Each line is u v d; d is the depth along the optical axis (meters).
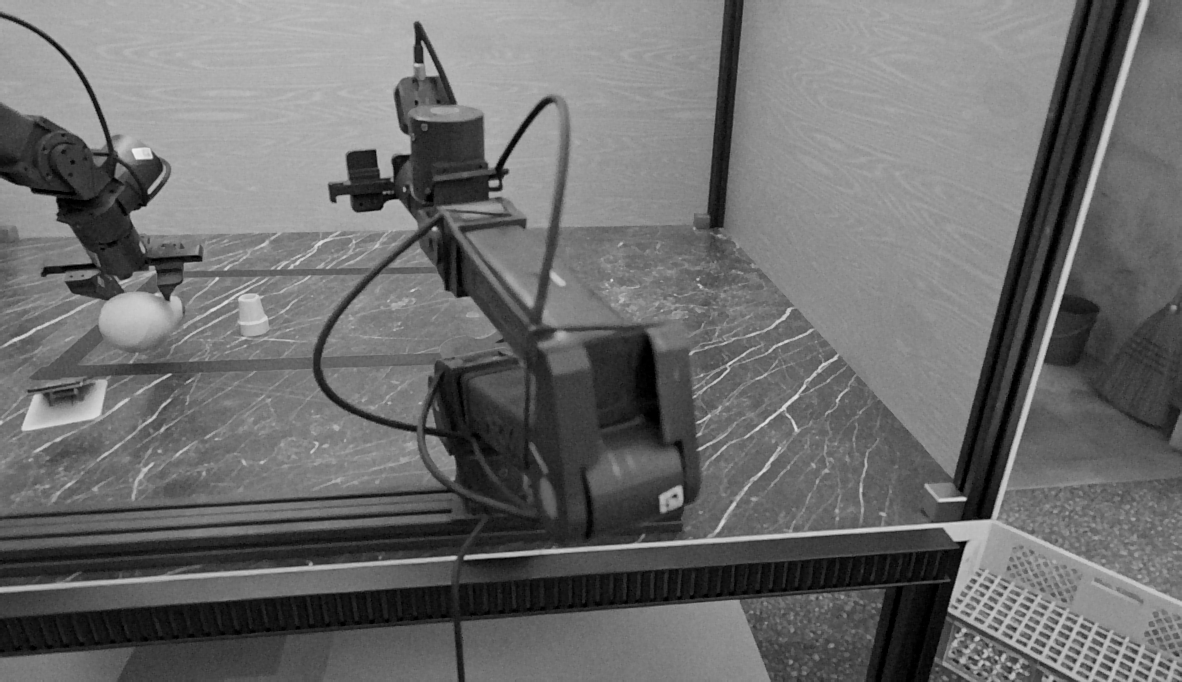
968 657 1.729
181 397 0.930
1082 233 3.198
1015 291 0.660
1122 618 1.779
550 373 0.394
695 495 0.446
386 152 1.492
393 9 1.388
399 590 0.652
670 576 0.685
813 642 1.760
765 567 0.693
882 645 0.857
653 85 1.500
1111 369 2.799
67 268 0.902
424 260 1.395
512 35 1.431
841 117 1.036
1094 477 2.368
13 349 1.041
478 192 0.629
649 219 1.614
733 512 0.747
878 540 0.718
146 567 0.664
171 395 0.934
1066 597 1.858
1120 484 2.346
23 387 0.946
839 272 1.059
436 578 0.662
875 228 0.953
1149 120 2.852
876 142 0.943
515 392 0.559
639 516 0.429
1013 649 1.584
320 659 1.345
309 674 1.271
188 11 1.350
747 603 1.867
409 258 1.403
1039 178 0.619
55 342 1.062
